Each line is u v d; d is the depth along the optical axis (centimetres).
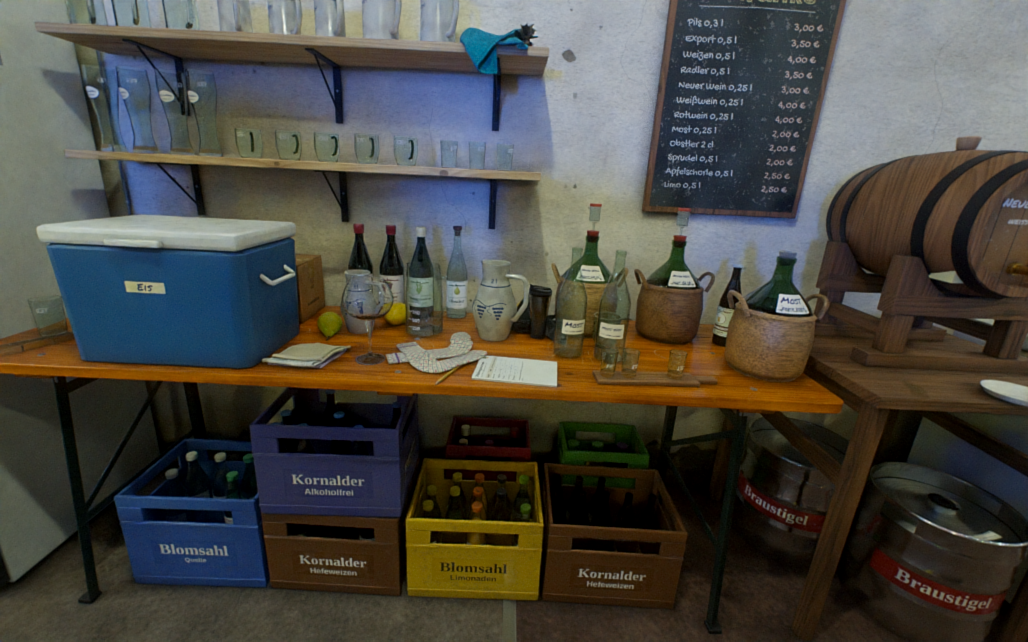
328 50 127.9
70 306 104.6
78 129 145.6
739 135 148.9
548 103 149.6
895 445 186.1
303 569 134.9
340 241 164.3
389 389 107.2
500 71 141.0
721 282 166.3
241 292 104.1
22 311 131.4
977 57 143.7
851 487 114.2
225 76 148.1
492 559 132.7
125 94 133.4
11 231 127.4
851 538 147.5
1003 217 104.6
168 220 116.9
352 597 136.4
